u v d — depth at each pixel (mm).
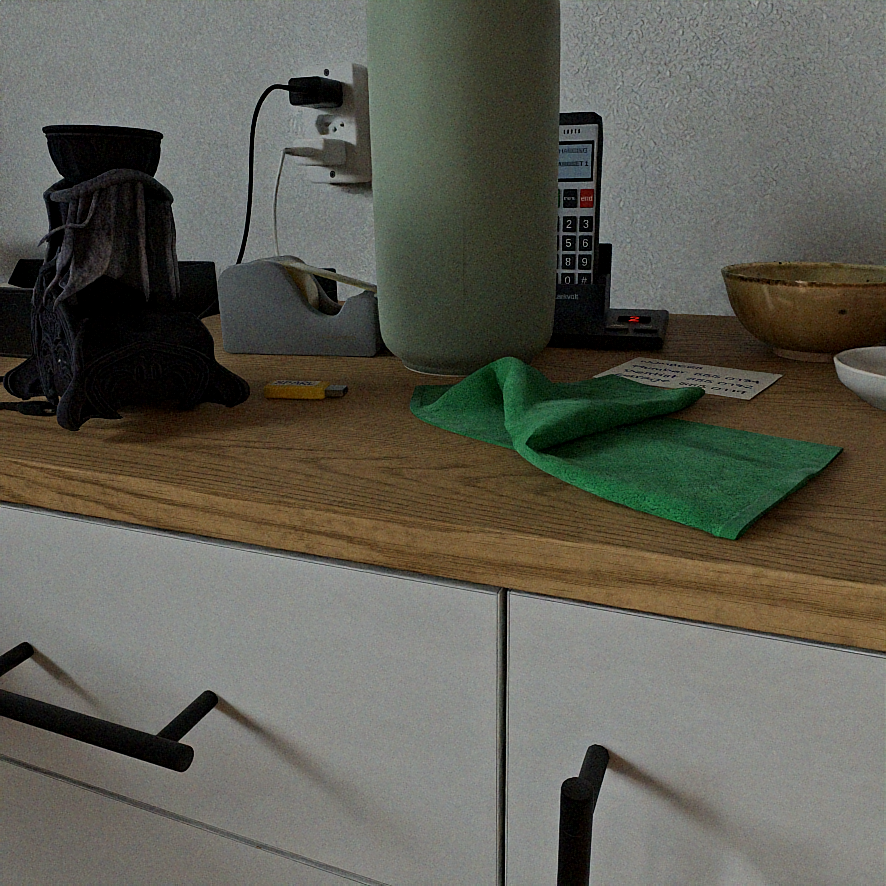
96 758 454
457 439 413
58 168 433
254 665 382
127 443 418
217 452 401
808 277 629
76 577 411
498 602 318
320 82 777
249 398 501
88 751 455
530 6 466
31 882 526
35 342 474
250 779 409
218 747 410
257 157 916
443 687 342
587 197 643
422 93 474
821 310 520
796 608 269
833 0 667
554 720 326
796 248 736
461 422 432
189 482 361
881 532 295
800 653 278
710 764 305
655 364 564
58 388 465
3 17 988
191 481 362
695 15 709
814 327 530
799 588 267
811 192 718
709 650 291
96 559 401
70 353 425
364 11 818
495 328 517
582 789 279
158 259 455
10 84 1016
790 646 279
